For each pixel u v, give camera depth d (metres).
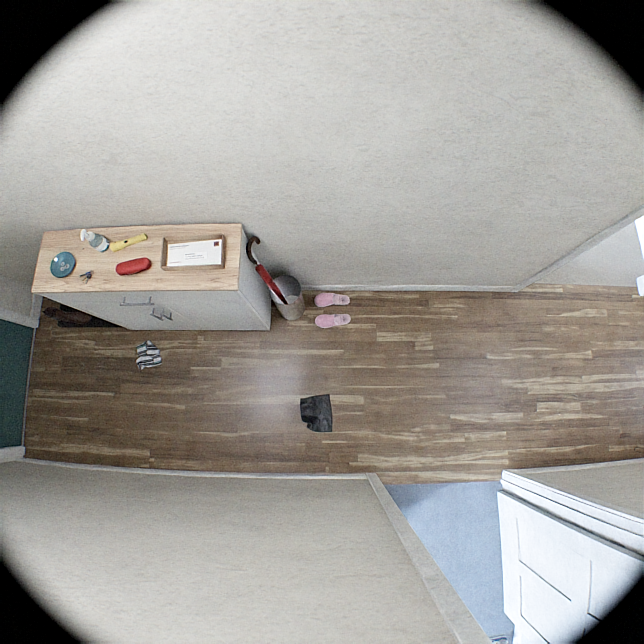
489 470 2.251
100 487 1.737
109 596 0.735
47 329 2.432
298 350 2.406
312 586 0.864
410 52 0.738
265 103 0.897
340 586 0.864
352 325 2.442
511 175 1.186
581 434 2.292
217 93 0.856
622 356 2.400
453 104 0.888
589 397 2.342
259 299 1.990
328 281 2.338
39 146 0.982
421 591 0.827
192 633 0.636
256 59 0.759
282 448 2.279
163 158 1.106
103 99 0.838
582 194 1.266
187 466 2.253
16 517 1.138
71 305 1.707
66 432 2.287
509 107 0.881
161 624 0.654
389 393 2.350
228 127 0.982
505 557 2.081
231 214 1.483
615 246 2.575
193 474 2.169
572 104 0.840
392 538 1.195
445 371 2.380
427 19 0.652
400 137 1.026
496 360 2.395
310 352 2.404
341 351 2.406
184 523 1.305
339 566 0.983
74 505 1.398
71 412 2.315
